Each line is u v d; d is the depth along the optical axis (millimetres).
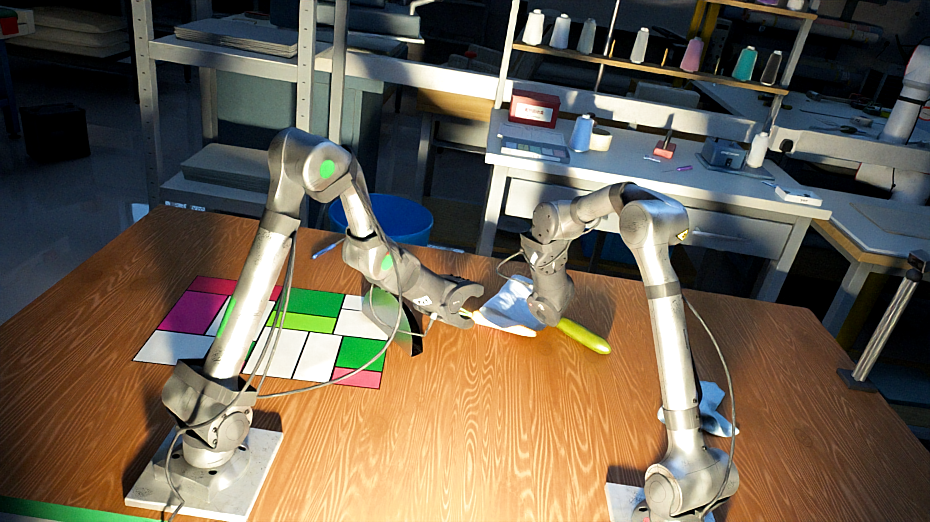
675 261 3050
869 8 6309
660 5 5916
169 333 1122
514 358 1216
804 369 1340
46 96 4372
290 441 939
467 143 2724
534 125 2095
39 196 3033
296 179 767
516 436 1023
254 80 2605
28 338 1053
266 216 778
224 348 788
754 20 5898
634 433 1073
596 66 6572
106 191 3192
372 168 3175
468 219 3122
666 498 792
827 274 2995
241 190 2066
